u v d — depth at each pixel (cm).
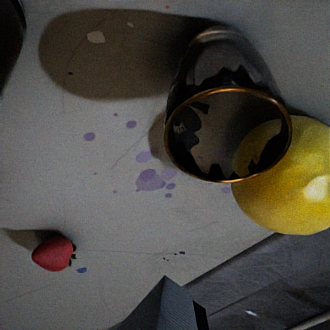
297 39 22.5
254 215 23.3
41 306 40.9
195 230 33.1
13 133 26.8
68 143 27.3
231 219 32.2
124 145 27.4
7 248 34.8
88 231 33.2
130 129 26.5
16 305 40.8
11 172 29.0
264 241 33.8
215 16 21.7
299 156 21.5
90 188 30.0
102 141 27.2
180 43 22.7
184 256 35.4
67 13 21.6
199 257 35.5
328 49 22.9
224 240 33.9
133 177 29.3
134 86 24.5
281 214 22.2
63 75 24.0
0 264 36.3
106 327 43.6
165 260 35.8
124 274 37.2
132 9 21.4
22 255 35.4
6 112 25.7
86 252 35.1
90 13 21.6
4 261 36.0
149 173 29.0
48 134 26.8
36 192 30.3
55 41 22.6
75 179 29.5
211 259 35.6
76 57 23.2
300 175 21.4
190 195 30.5
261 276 36.8
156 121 26.1
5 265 36.4
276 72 23.8
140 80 24.2
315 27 22.0
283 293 39.9
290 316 42.8
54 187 30.0
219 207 31.3
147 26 22.0
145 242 34.1
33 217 32.2
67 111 25.6
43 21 21.9
